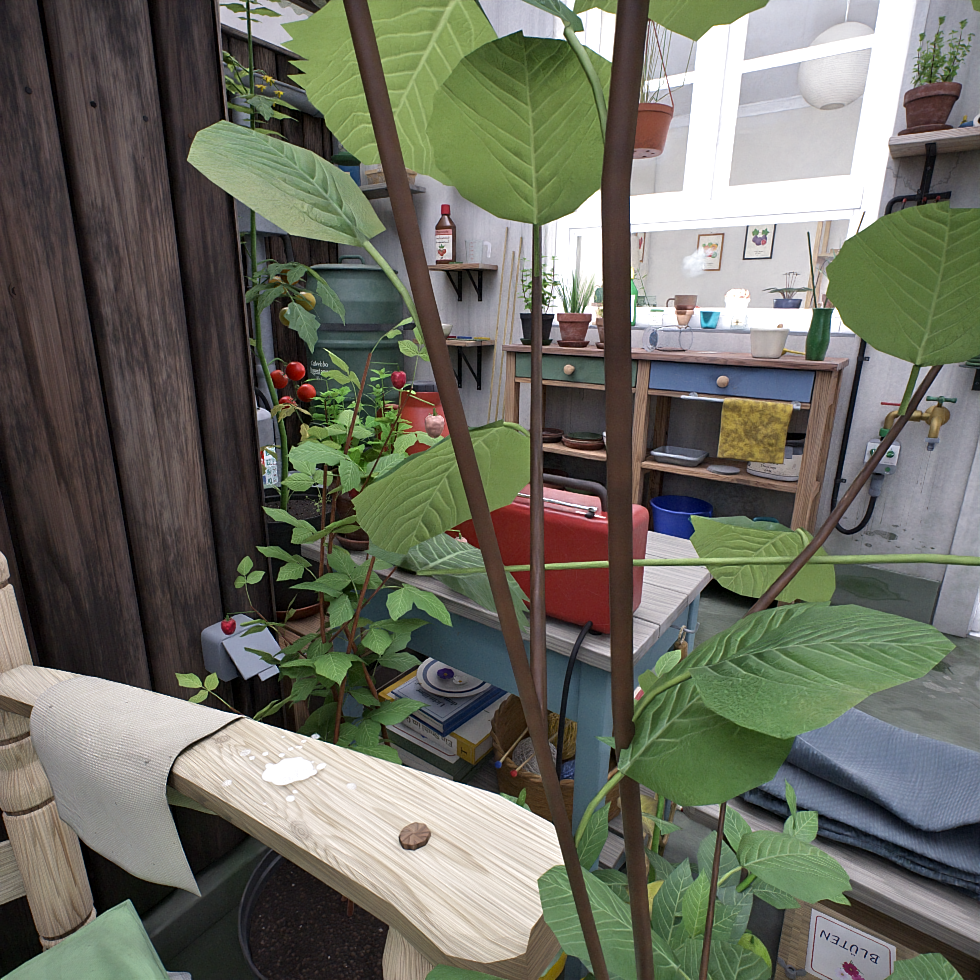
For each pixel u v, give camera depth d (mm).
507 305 2457
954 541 1776
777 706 63
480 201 91
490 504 133
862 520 1873
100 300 683
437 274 2679
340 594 652
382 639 639
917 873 671
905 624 67
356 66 132
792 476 1812
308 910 761
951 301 83
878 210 1715
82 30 622
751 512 2111
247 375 841
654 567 872
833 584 111
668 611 744
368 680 701
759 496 2083
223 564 874
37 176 613
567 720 1037
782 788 731
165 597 803
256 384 2750
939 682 1593
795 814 494
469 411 2745
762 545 118
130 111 668
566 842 86
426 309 60
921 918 627
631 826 92
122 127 664
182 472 789
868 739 808
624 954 149
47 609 696
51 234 631
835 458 1920
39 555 678
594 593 662
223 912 948
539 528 91
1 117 581
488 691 1077
